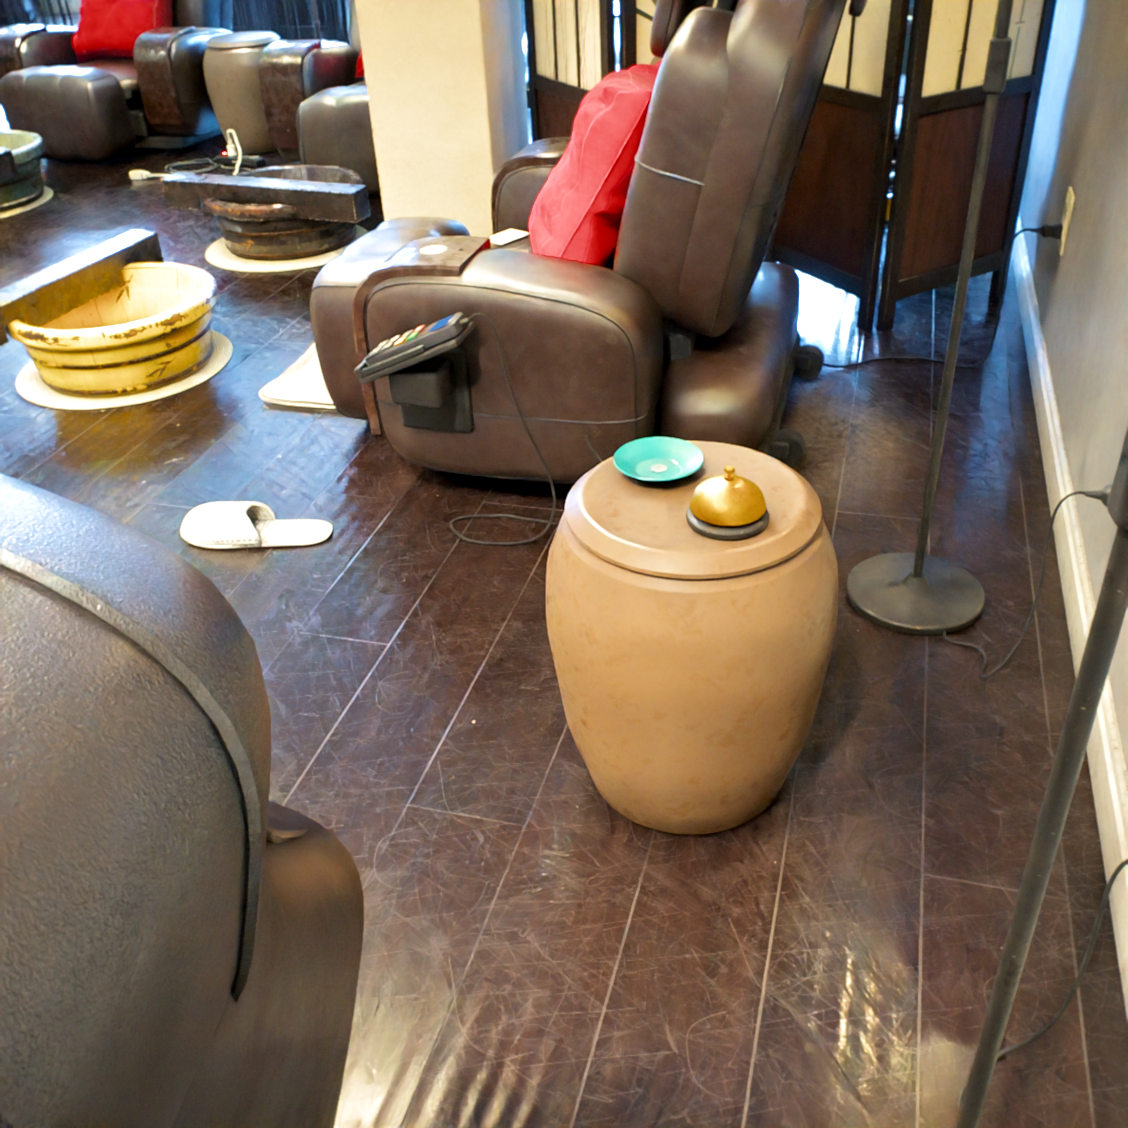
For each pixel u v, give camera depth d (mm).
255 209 3066
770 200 1711
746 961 1174
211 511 1919
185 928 170
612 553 1126
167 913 163
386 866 1304
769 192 1690
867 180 2434
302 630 1702
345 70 3925
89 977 146
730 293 1792
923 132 2354
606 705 1198
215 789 178
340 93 3539
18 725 151
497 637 1665
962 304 1440
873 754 1423
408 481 2080
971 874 1256
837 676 1554
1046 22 2385
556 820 1353
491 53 2565
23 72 4165
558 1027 1119
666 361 1955
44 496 205
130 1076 163
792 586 1128
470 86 2565
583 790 1393
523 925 1225
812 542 1157
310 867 329
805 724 1259
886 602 1661
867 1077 1060
